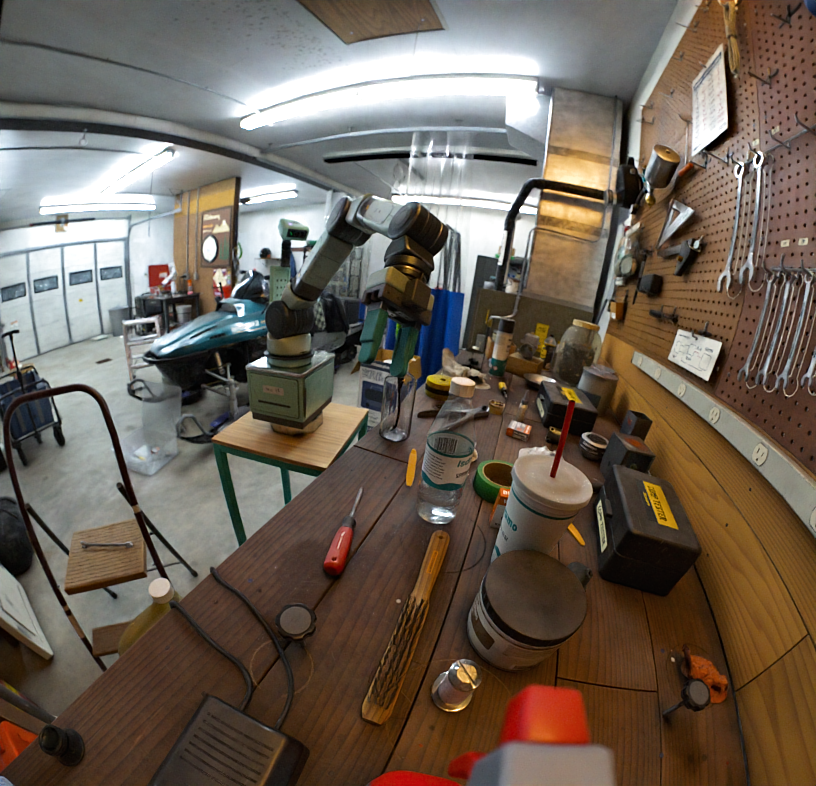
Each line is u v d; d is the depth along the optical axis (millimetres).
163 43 610
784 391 266
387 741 195
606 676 249
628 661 261
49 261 3163
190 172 2979
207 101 1396
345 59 1145
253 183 3916
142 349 4141
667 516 368
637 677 240
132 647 207
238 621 278
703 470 454
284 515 440
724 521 354
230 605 293
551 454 666
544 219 1542
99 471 1590
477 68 1153
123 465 657
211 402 2762
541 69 1022
